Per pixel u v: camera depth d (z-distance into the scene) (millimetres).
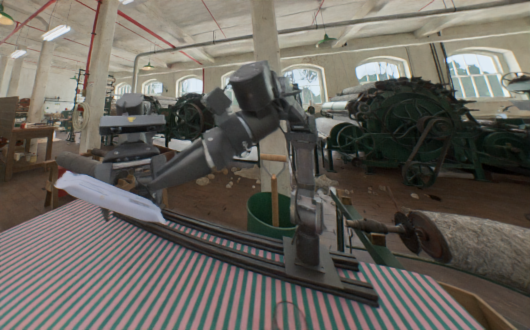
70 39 5658
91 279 349
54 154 3634
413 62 4900
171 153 2692
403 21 4391
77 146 4541
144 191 613
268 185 1196
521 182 1764
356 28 4426
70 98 10723
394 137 2328
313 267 355
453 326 255
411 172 2014
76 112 2343
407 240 612
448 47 4536
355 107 2819
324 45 3682
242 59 7482
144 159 293
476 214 1330
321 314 279
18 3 3238
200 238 480
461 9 2974
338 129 2937
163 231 509
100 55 2548
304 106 6287
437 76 4557
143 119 301
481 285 819
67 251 421
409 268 921
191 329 264
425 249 583
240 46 6632
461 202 1511
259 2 1505
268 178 1205
